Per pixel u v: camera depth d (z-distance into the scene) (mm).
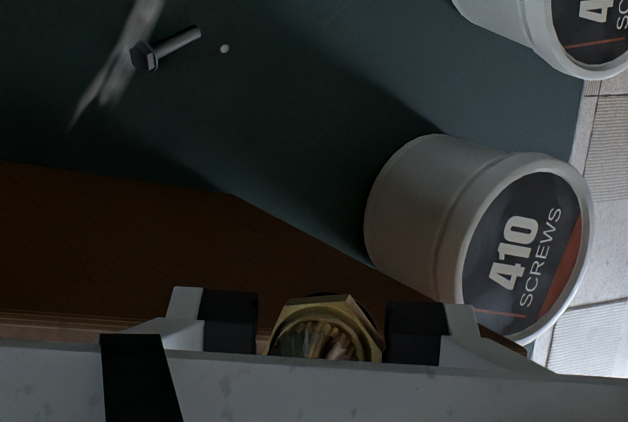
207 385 198
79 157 552
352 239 648
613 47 625
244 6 583
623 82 2048
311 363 207
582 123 2014
